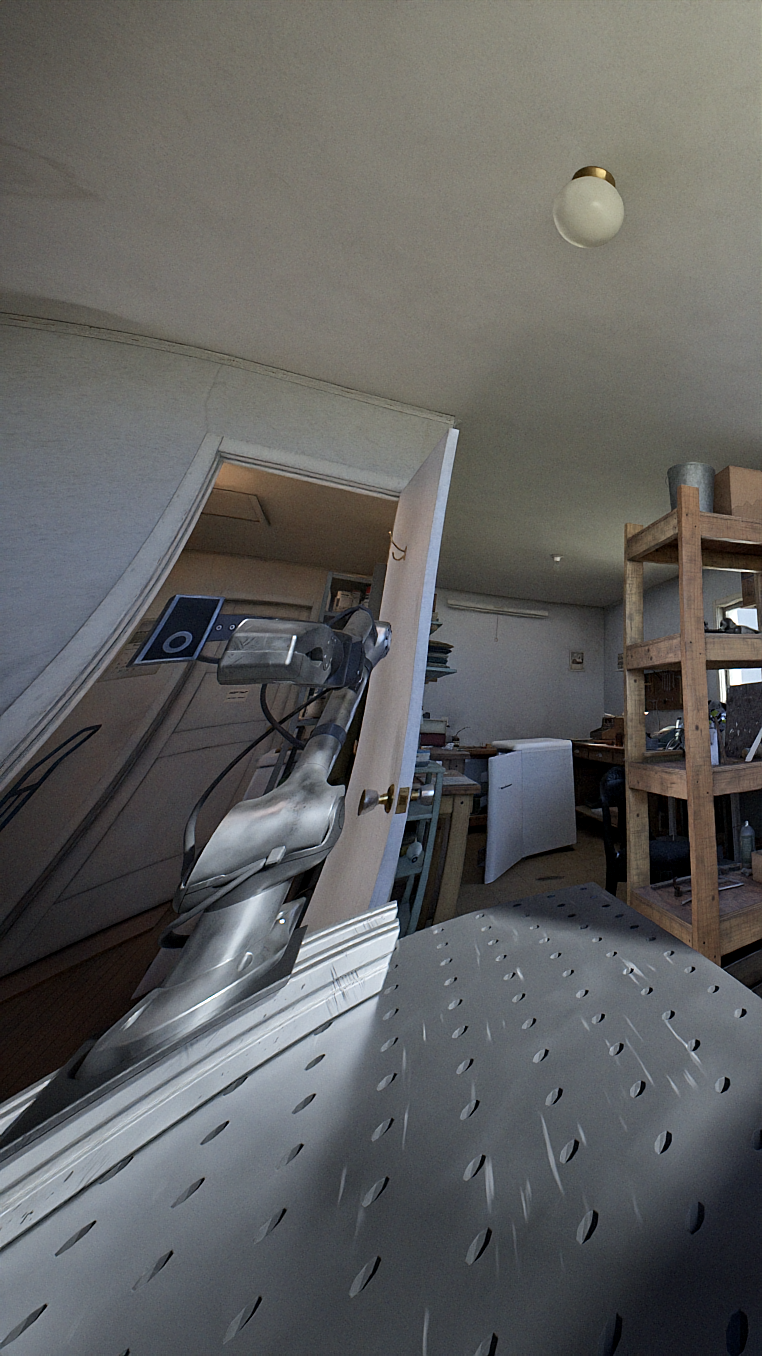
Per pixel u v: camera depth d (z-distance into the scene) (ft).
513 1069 1.340
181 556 14.322
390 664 5.224
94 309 5.613
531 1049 1.384
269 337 6.389
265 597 15.057
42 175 4.210
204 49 3.475
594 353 7.350
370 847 3.936
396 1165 1.216
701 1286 0.942
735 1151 1.083
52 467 5.231
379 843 3.791
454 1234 1.080
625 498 11.734
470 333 6.771
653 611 18.822
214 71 3.607
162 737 12.930
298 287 5.715
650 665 7.277
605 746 14.393
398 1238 1.105
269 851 1.771
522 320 6.662
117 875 11.993
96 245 4.852
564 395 8.151
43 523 5.035
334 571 16.756
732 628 7.908
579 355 7.358
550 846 12.230
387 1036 1.543
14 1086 7.915
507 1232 1.057
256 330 6.242
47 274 5.129
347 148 4.381
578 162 4.908
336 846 4.808
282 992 1.642
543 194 5.157
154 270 5.195
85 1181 1.465
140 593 5.121
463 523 12.709
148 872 12.135
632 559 8.736
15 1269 1.365
